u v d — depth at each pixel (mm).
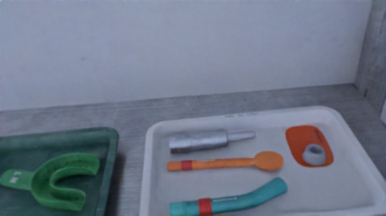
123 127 468
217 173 382
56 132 434
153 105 506
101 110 505
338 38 526
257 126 438
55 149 435
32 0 478
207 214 329
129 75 550
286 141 417
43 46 517
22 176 381
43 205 360
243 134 410
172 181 377
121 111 499
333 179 364
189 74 553
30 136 431
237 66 548
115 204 362
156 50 527
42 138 430
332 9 499
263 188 341
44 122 491
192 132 436
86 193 372
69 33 507
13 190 383
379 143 408
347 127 402
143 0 483
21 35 506
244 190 360
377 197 330
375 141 411
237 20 504
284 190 344
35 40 511
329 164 381
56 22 497
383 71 471
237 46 528
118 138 418
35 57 527
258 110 477
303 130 431
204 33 514
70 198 368
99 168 402
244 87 571
